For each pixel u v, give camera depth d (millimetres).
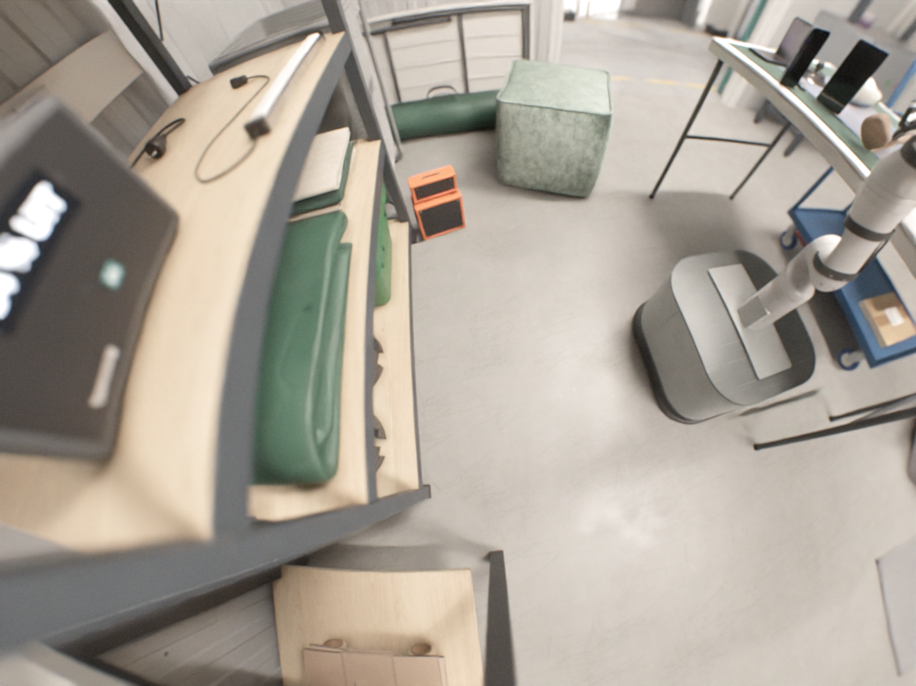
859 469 749
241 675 517
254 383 252
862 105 491
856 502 707
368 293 617
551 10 1221
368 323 598
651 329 935
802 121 474
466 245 1253
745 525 762
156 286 261
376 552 846
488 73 1516
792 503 758
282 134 343
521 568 804
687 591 713
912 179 233
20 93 229
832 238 436
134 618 292
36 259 130
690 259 818
